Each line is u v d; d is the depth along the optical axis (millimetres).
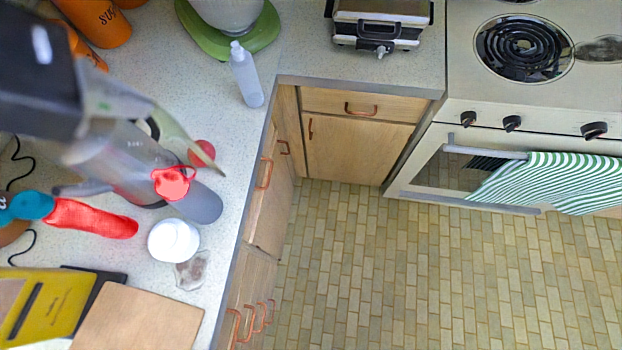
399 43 723
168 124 359
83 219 480
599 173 797
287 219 1392
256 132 691
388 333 1330
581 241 1443
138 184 528
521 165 883
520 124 730
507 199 1081
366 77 735
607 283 1373
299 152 1237
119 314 547
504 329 1319
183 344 531
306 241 1497
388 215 1528
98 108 295
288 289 1417
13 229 600
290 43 788
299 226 1527
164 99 738
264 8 790
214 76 758
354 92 814
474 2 812
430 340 1314
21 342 452
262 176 848
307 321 1362
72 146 418
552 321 1325
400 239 1480
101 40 779
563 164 787
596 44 739
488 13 795
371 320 1352
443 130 834
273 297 1407
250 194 661
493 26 767
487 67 730
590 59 723
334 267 1445
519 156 799
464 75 725
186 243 548
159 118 360
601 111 674
